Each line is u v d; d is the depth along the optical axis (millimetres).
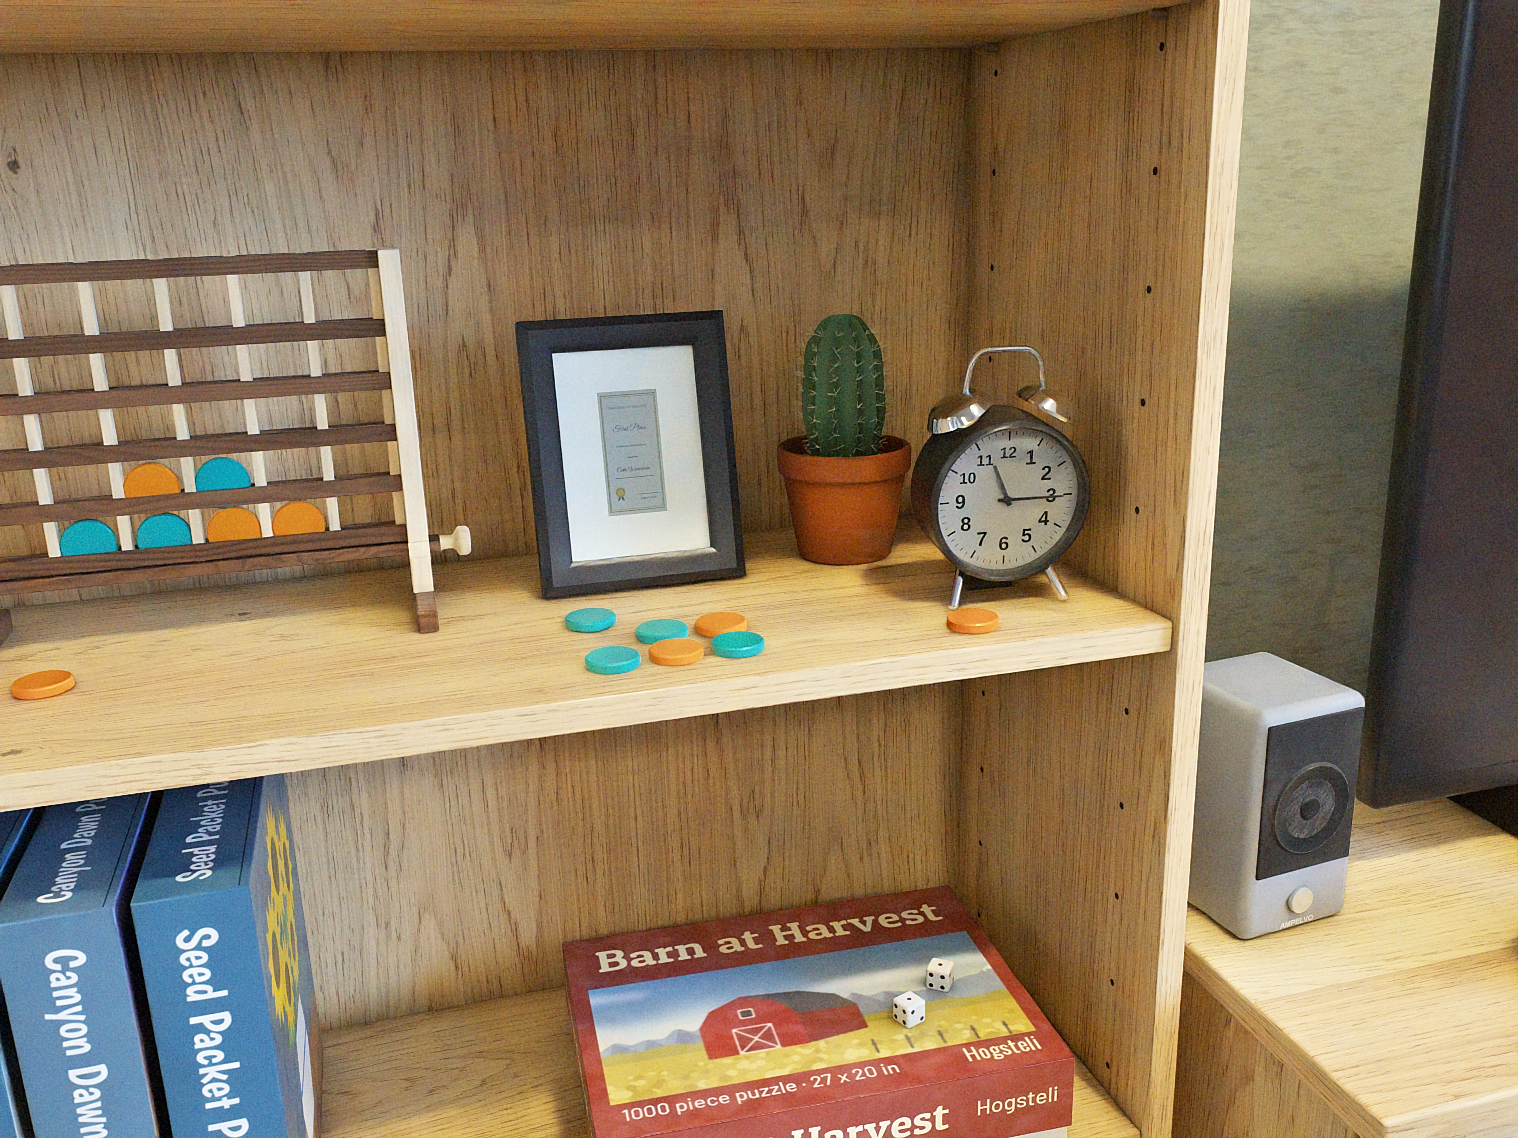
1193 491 748
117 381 848
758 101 913
